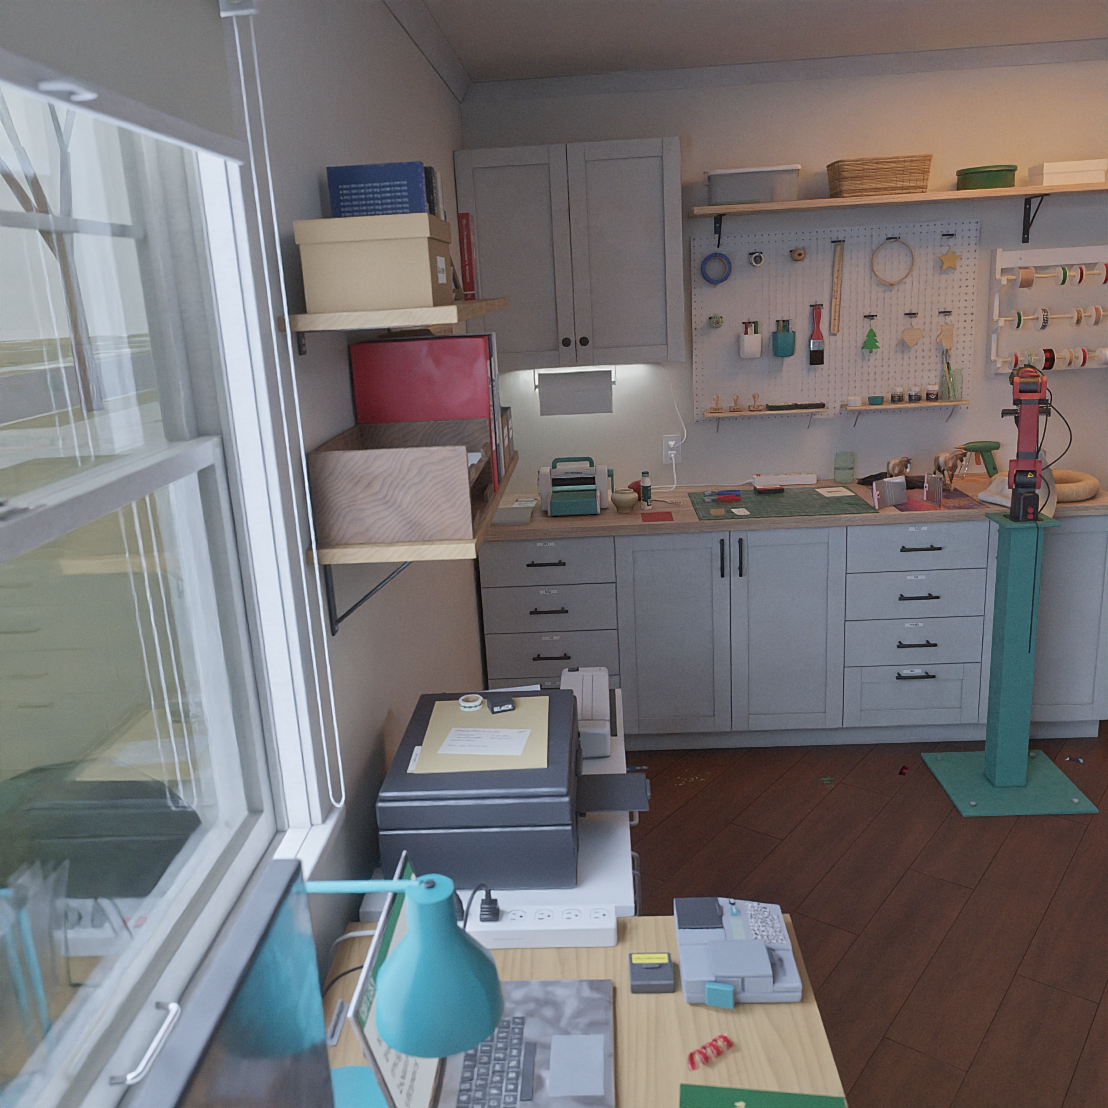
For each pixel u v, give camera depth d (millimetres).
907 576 3440
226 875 1322
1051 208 3670
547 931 1495
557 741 1801
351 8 2024
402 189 1712
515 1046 1294
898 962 2518
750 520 3390
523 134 3688
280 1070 797
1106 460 3897
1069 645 3486
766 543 3434
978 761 3480
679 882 2904
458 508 1554
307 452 1596
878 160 3655
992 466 3800
